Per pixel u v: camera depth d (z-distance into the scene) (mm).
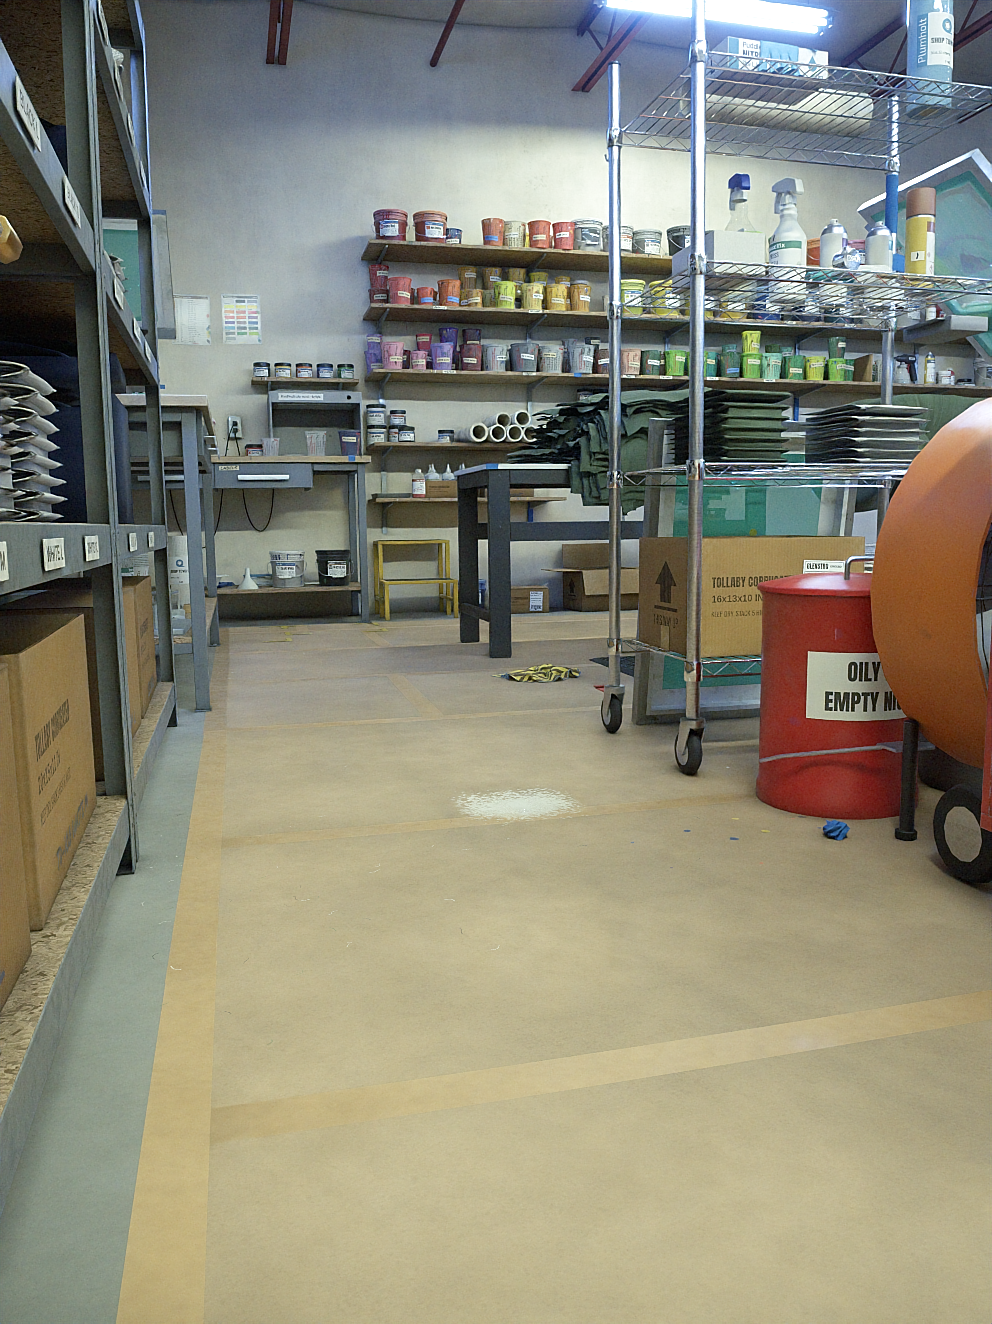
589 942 1301
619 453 2481
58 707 1227
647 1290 702
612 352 2446
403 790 2060
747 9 4942
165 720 2386
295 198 5764
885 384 2639
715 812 1874
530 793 2024
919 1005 1113
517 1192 811
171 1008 1130
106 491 1528
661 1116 914
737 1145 868
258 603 6011
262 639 4843
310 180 5770
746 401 2210
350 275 5894
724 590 2180
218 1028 1086
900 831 1696
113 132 2111
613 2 4858
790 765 1861
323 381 5745
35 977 939
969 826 1461
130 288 3798
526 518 6345
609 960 1246
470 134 5955
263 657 4177
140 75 2546
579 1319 677
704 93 1948
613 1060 1011
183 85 5539
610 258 2419
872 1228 759
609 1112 922
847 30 5984
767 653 1904
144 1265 729
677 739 2175
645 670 2653
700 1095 947
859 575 1846
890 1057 1006
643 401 3866
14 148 970
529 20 5849
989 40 6053
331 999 1152
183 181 5606
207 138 5607
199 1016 1111
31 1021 854
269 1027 1088
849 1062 999
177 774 2216
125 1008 1133
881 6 5698
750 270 2107
